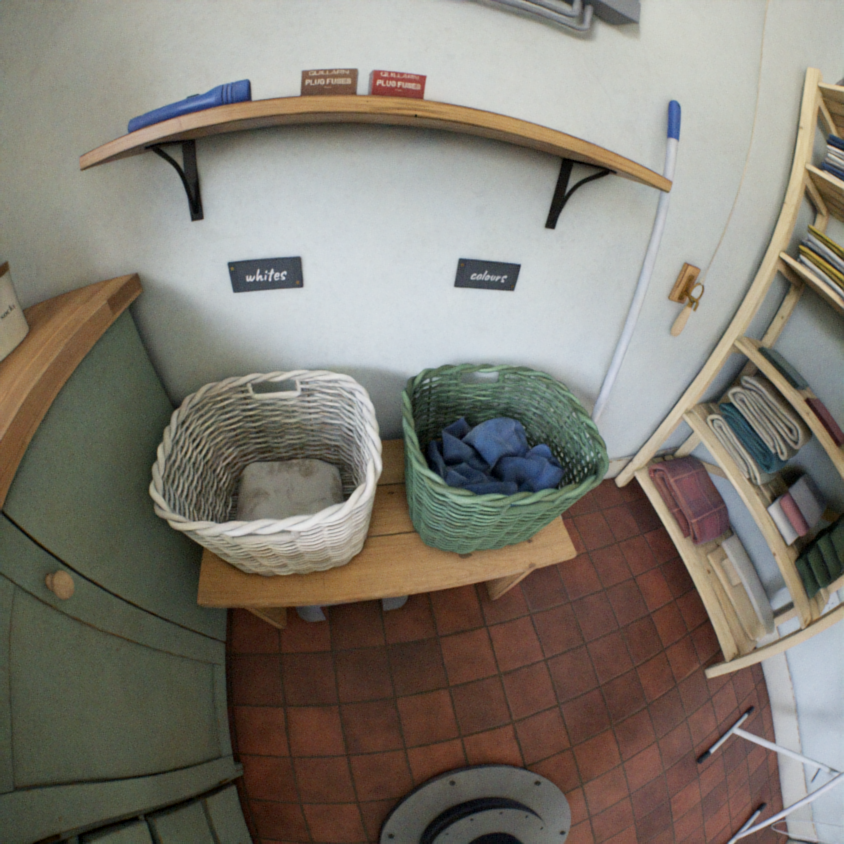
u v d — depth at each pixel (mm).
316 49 253
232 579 546
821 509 500
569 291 642
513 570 632
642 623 909
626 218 523
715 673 683
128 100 199
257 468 621
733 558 840
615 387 918
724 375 1010
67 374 274
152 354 547
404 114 252
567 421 643
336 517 404
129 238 376
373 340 653
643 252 585
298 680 732
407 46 272
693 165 421
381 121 320
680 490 1076
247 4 149
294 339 611
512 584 835
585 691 753
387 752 617
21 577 159
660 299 690
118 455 420
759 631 695
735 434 848
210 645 605
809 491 549
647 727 628
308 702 691
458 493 445
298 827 387
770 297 727
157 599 455
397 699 732
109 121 209
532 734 664
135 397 481
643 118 359
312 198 429
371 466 461
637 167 309
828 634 383
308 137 357
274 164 375
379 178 427
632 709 688
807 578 476
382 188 440
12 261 263
